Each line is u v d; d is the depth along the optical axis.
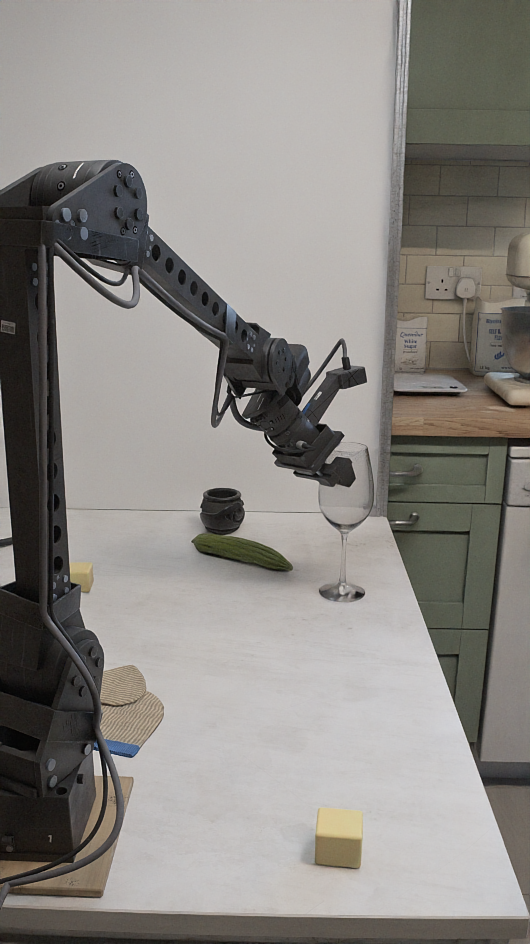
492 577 1.692
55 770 0.655
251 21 1.315
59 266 1.436
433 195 2.036
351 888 0.653
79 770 0.685
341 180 1.385
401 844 0.703
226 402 1.051
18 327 0.601
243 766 0.808
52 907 0.630
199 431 1.518
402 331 2.029
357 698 0.931
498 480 1.632
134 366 1.485
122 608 1.151
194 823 0.727
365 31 1.316
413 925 0.627
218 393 0.925
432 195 2.036
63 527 0.667
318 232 1.411
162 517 1.525
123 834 0.712
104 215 0.626
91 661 0.686
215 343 0.940
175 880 0.660
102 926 0.633
